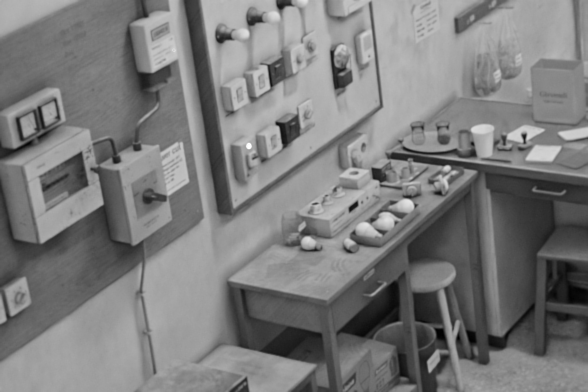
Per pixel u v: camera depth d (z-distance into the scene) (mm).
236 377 4773
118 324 4770
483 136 5794
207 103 4964
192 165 4965
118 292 4750
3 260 4281
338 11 5428
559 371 5975
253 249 5349
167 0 4750
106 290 4700
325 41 5470
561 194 5619
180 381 4795
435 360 5756
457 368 5903
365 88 5745
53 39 4339
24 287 4315
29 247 4364
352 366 5320
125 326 4801
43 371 4503
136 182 4575
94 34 4484
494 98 6804
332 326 5044
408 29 6076
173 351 5029
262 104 5186
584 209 6310
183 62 4881
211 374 4811
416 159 5962
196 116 4974
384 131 6017
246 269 5254
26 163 4169
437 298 5840
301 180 5554
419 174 5802
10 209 4259
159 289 4924
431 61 6269
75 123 4462
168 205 4723
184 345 5077
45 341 4494
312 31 5390
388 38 5952
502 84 6855
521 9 6923
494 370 6045
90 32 4468
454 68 6447
